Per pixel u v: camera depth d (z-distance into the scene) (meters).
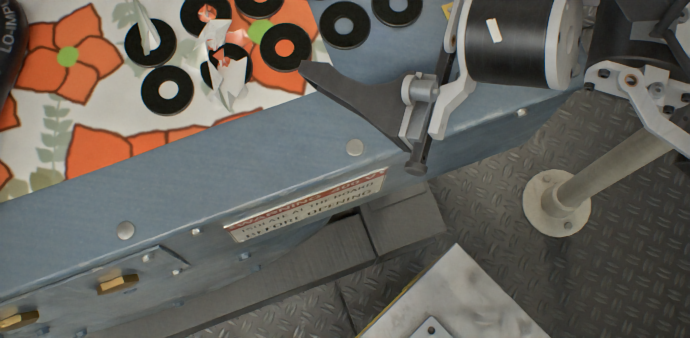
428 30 0.549
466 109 0.535
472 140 0.606
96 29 0.548
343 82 0.463
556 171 1.398
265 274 1.232
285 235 0.908
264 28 0.548
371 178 0.595
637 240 1.379
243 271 1.037
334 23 0.548
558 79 0.416
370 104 0.450
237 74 0.530
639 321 1.345
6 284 0.505
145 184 0.522
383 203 1.234
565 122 1.431
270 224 0.623
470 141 0.606
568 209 1.312
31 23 0.549
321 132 0.531
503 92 0.539
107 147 0.527
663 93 0.371
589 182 1.162
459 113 0.535
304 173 0.524
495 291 0.889
